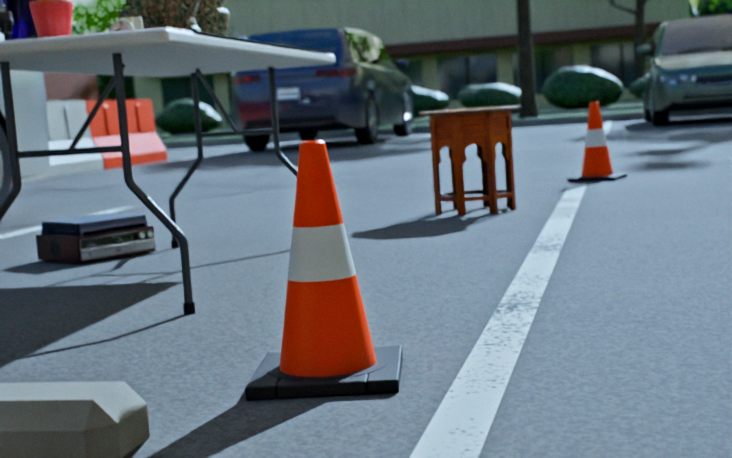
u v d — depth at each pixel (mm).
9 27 2799
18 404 1595
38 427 1562
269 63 3972
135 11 3819
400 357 2129
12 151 2942
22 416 1580
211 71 4323
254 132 4302
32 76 6320
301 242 2034
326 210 2032
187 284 2888
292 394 1968
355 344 2032
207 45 2911
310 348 2015
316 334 2015
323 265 2022
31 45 2701
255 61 3759
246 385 1993
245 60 3648
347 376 1995
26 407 1589
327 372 2009
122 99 2867
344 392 1962
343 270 2037
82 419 1555
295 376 2022
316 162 2034
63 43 2684
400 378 2046
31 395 1623
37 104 6359
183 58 3293
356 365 2028
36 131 6343
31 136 6287
